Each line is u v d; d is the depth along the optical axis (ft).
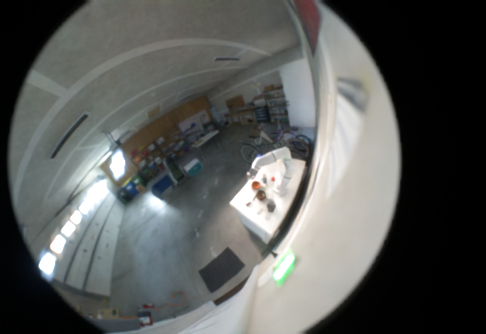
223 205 6.428
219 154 12.924
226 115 18.894
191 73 6.248
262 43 3.451
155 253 4.873
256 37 2.742
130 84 3.341
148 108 8.810
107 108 3.549
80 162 5.002
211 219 5.911
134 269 3.741
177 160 19.625
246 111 14.492
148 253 4.971
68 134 1.841
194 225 6.047
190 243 4.932
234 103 16.906
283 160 1.961
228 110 19.618
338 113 0.305
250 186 3.557
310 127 7.057
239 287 1.920
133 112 6.994
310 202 0.977
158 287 2.549
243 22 1.548
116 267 3.811
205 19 1.324
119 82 2.615
